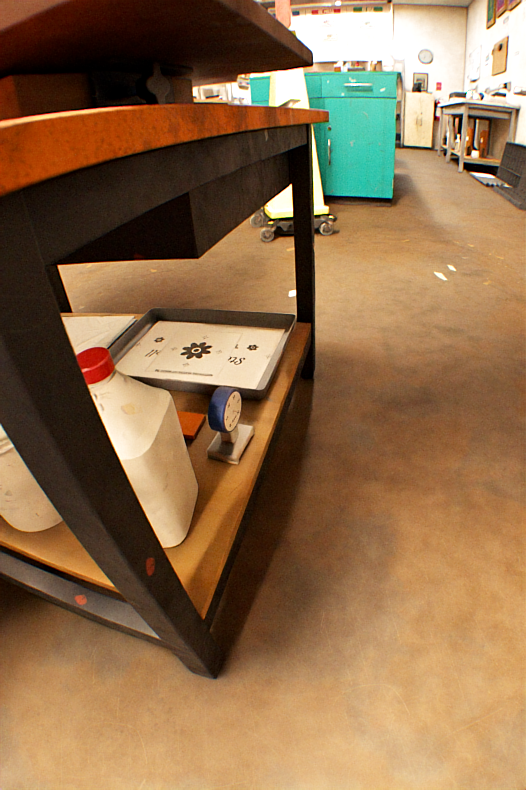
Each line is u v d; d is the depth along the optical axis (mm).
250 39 227
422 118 6427
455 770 357
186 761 395
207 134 216
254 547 652
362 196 2471
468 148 4039
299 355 800
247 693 466
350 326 1206
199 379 746
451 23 5336
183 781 375
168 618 317
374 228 2068
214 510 519
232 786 370
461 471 739
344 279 1499
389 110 2061
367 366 1035
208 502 530
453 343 1102
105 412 365
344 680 471
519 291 1381
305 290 851
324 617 547
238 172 466
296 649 512
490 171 4469
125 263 1879
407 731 406
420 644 497
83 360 359
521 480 703
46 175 111
